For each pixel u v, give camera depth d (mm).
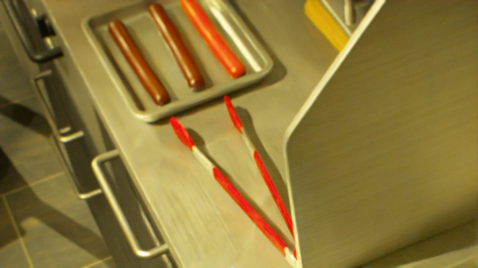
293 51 1367
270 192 1199
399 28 942
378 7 918
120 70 1363
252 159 1252
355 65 949
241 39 1375
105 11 1411
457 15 961
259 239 1175
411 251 1148
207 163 1223
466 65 1007
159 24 1385
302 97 1312
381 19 927
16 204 2588
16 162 2679
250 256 1160
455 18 962
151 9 1405
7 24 2636
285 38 1384
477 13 969
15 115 2788
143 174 1250
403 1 924
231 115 1293
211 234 1184
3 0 1734
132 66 1342
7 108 2808
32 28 2000
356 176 1044
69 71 1665
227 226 1190
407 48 962
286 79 1335
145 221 1471
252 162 1249
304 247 1081
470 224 1165
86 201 2405
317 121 975
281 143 1265
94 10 1451
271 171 1238
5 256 2487
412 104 1011
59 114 2179
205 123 1296
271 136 1274
